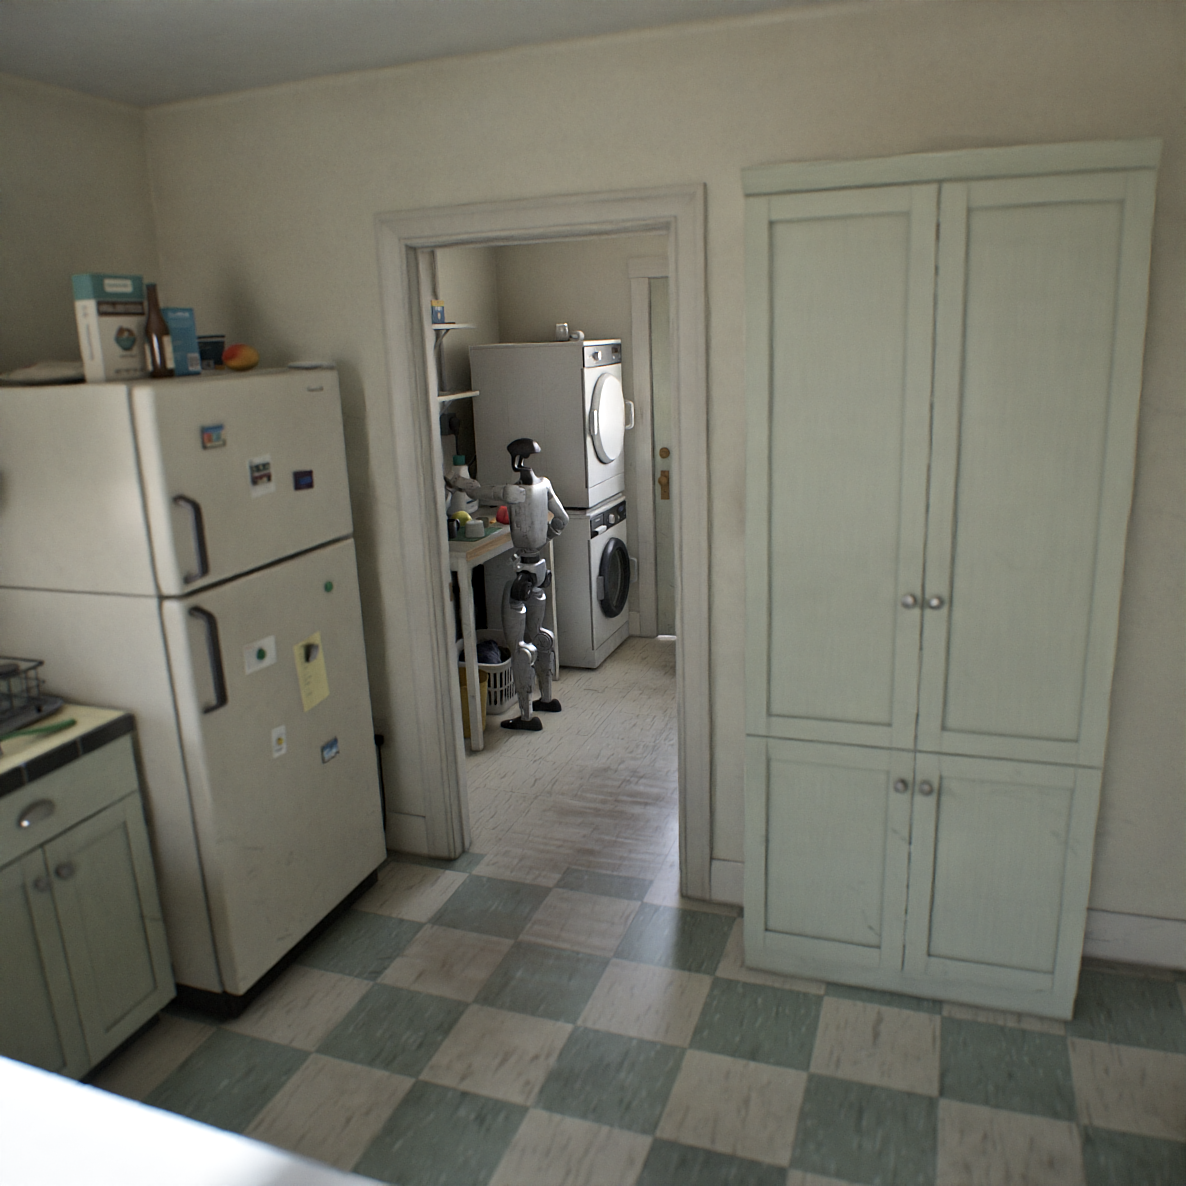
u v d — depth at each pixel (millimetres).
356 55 2669
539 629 4669
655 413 5503
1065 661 2266
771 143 2518
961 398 2202
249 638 2542
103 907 2351
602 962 2838
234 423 2446
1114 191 1993
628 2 2329
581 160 2693
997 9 2272
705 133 2566
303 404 2706
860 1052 2434
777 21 2439
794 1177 2075
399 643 3294
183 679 2355
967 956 2528
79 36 2359
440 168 2834
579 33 2563
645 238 5277
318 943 2976
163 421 2220
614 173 2672
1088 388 2109
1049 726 2315
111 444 2251
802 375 2308
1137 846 2644
